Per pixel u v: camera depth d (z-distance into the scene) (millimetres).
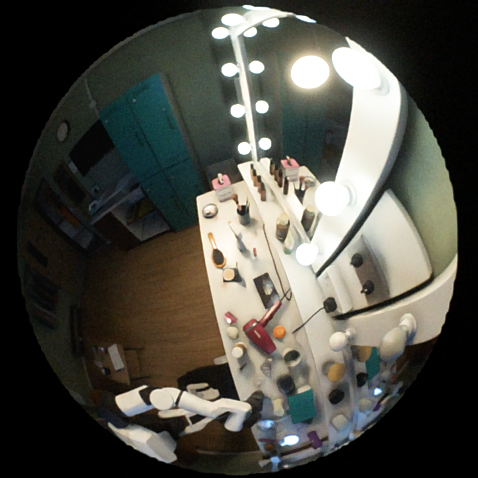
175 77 786
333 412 239
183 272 1736
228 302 744
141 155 1027
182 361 1226
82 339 1245
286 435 285
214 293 778
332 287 379
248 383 521
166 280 1720
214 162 1809
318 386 433
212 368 1040
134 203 1776
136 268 1884
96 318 1555
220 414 506
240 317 698
